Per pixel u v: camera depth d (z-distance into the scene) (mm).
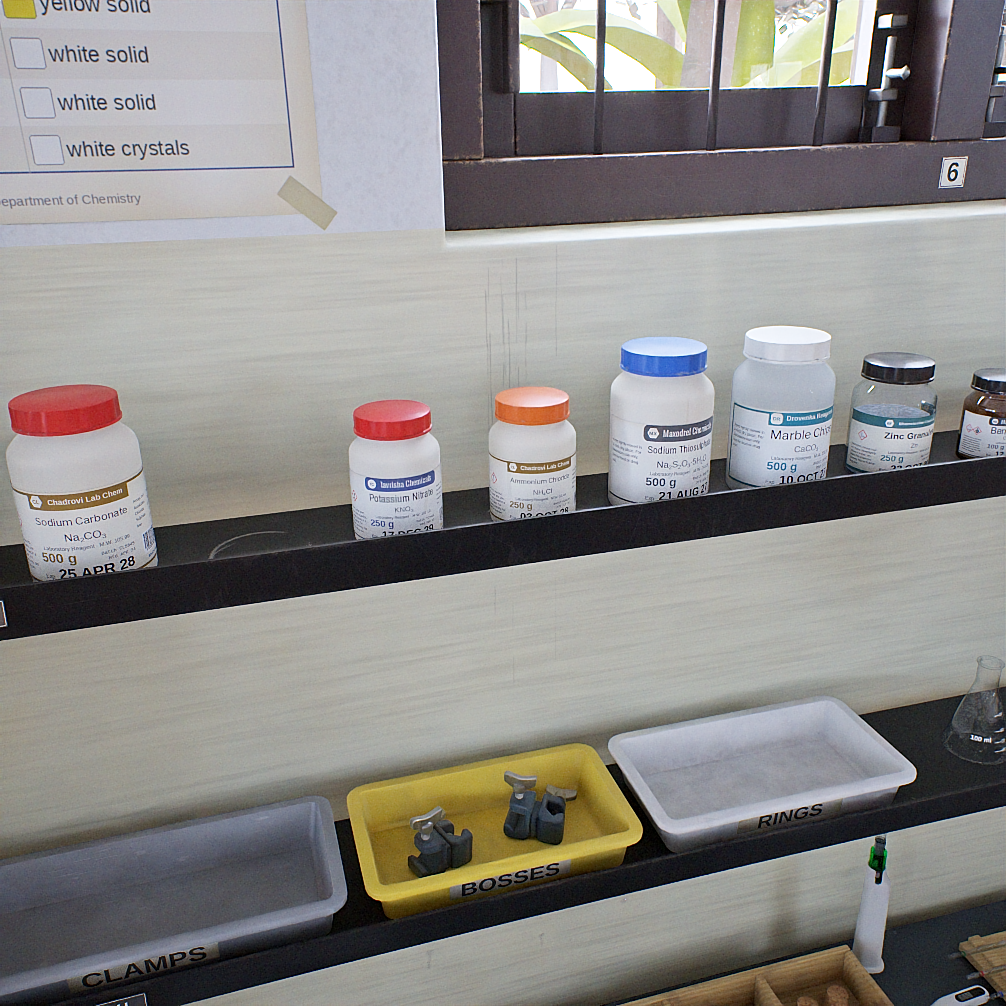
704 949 1222
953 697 1142
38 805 897
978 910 1294
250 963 772
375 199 792
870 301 959
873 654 1127
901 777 939
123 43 705
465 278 836
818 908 1256
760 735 1045
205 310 785
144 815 932
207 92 731
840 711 1044
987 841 1302
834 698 1063
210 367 802
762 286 919
